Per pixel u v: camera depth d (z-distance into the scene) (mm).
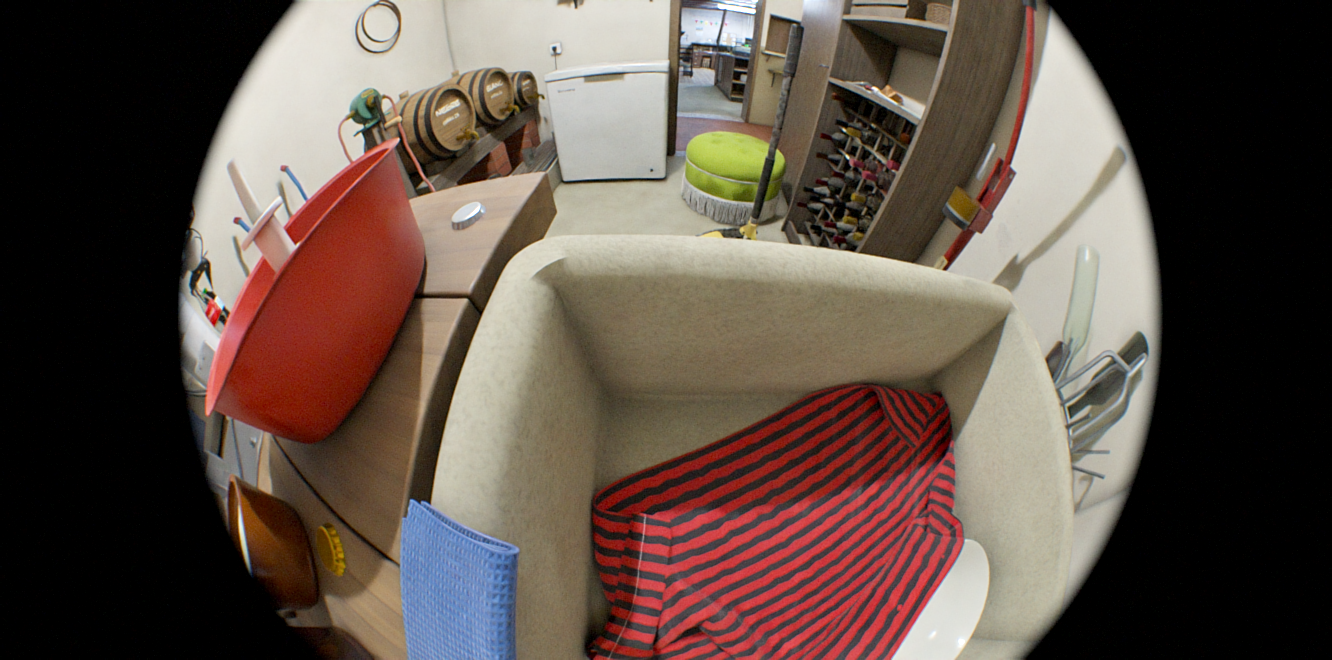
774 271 157
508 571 56
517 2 914
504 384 112
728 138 1409
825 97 886
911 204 645
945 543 119
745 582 183
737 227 1318
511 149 1833
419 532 54
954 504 188
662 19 1202
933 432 258
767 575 186
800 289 159
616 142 1586
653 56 1454
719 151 1312
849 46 646
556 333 158
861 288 159
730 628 133
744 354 221
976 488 162
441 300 133
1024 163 247
